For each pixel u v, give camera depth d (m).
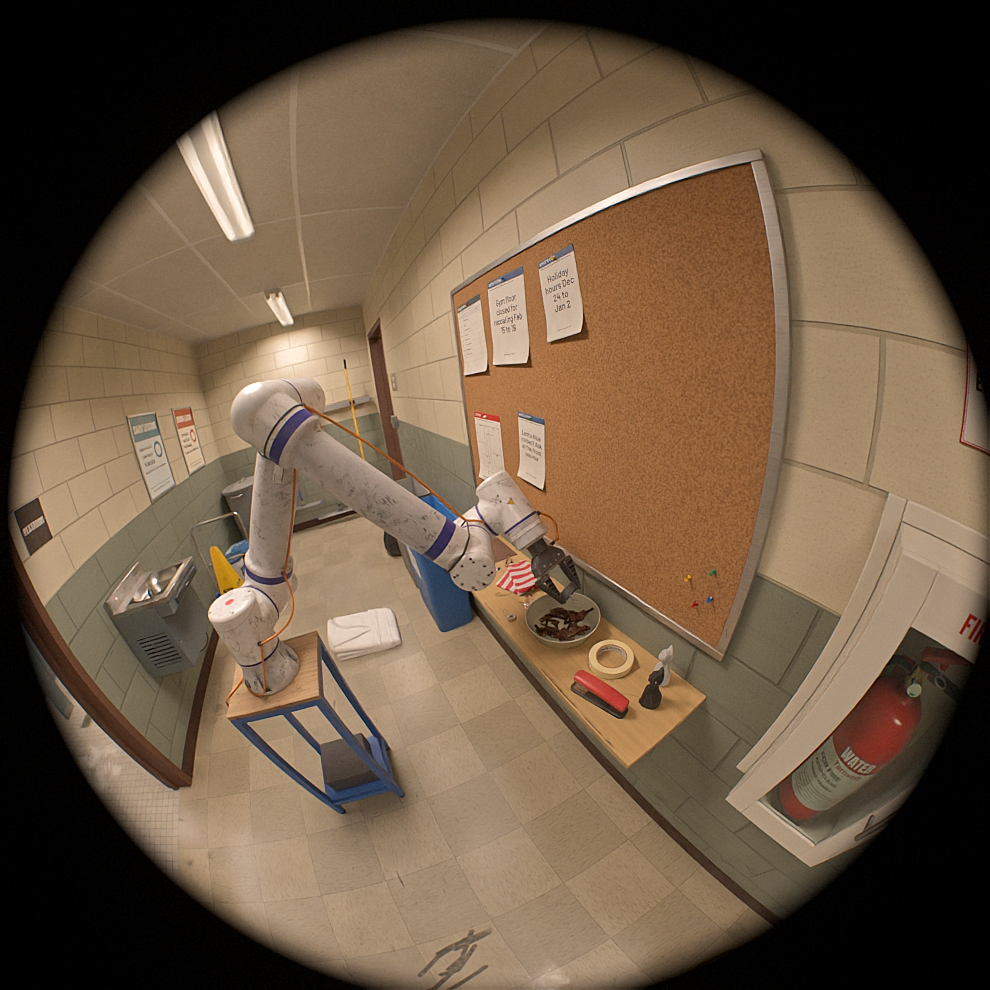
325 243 1.515
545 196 0.584
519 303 0.818
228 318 2.175
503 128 0.559
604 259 0.530
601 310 0.593
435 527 0.675
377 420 3.926
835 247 0.193
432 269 1.284
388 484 0.647
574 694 0.702
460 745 1.356
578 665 0.780
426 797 1.104
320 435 0.591
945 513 0.165
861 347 0.226
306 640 0.963
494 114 0.549
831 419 0.300
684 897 0.548
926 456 0.182
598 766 1.180
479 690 1.661
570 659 0.802
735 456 0.451
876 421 0.240
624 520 0.734
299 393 0.631
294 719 1.047
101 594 0.842
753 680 0.497
